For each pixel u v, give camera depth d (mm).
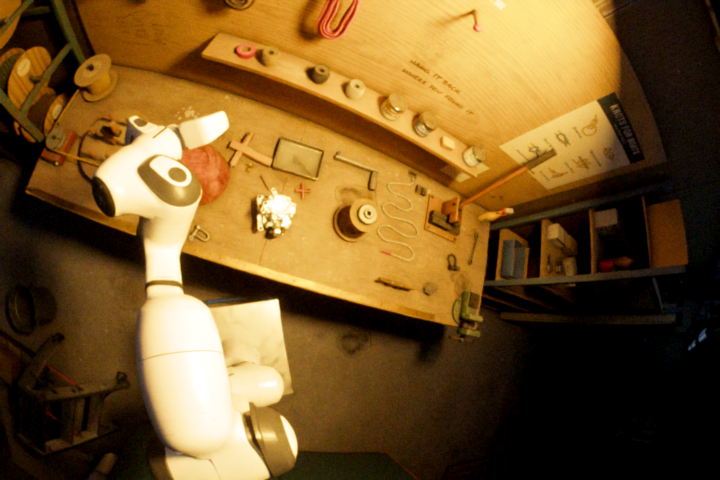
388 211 1248
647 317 1187
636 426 4522
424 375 2286
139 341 231
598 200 978
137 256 1534
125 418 1328
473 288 1412
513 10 421
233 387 549
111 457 940
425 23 564
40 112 671
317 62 803
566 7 329
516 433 2801
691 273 1068
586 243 1495
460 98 806
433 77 754
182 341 241
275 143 1077
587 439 3487
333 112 1062
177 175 345
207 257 933
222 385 256
